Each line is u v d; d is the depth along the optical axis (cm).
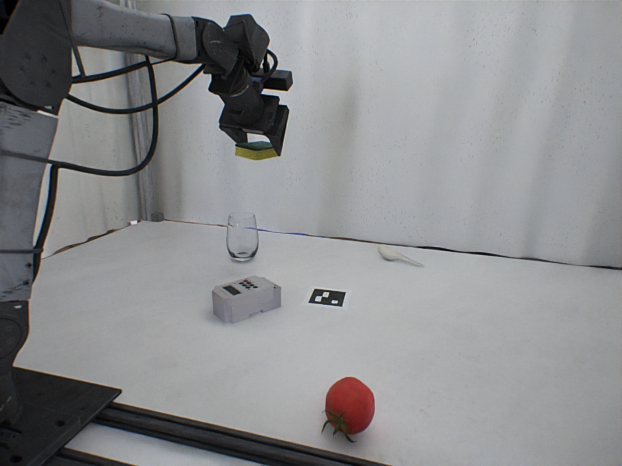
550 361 62.7
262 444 43.2
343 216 118.3
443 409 51.6
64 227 103.8
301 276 91.1
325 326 70.3
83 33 41.6
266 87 73.5
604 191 98.5
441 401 53.1
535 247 107.7
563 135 98.5
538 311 78.7
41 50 37.9
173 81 118.8
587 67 93.4
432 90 101.9
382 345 65.2
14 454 38.9
